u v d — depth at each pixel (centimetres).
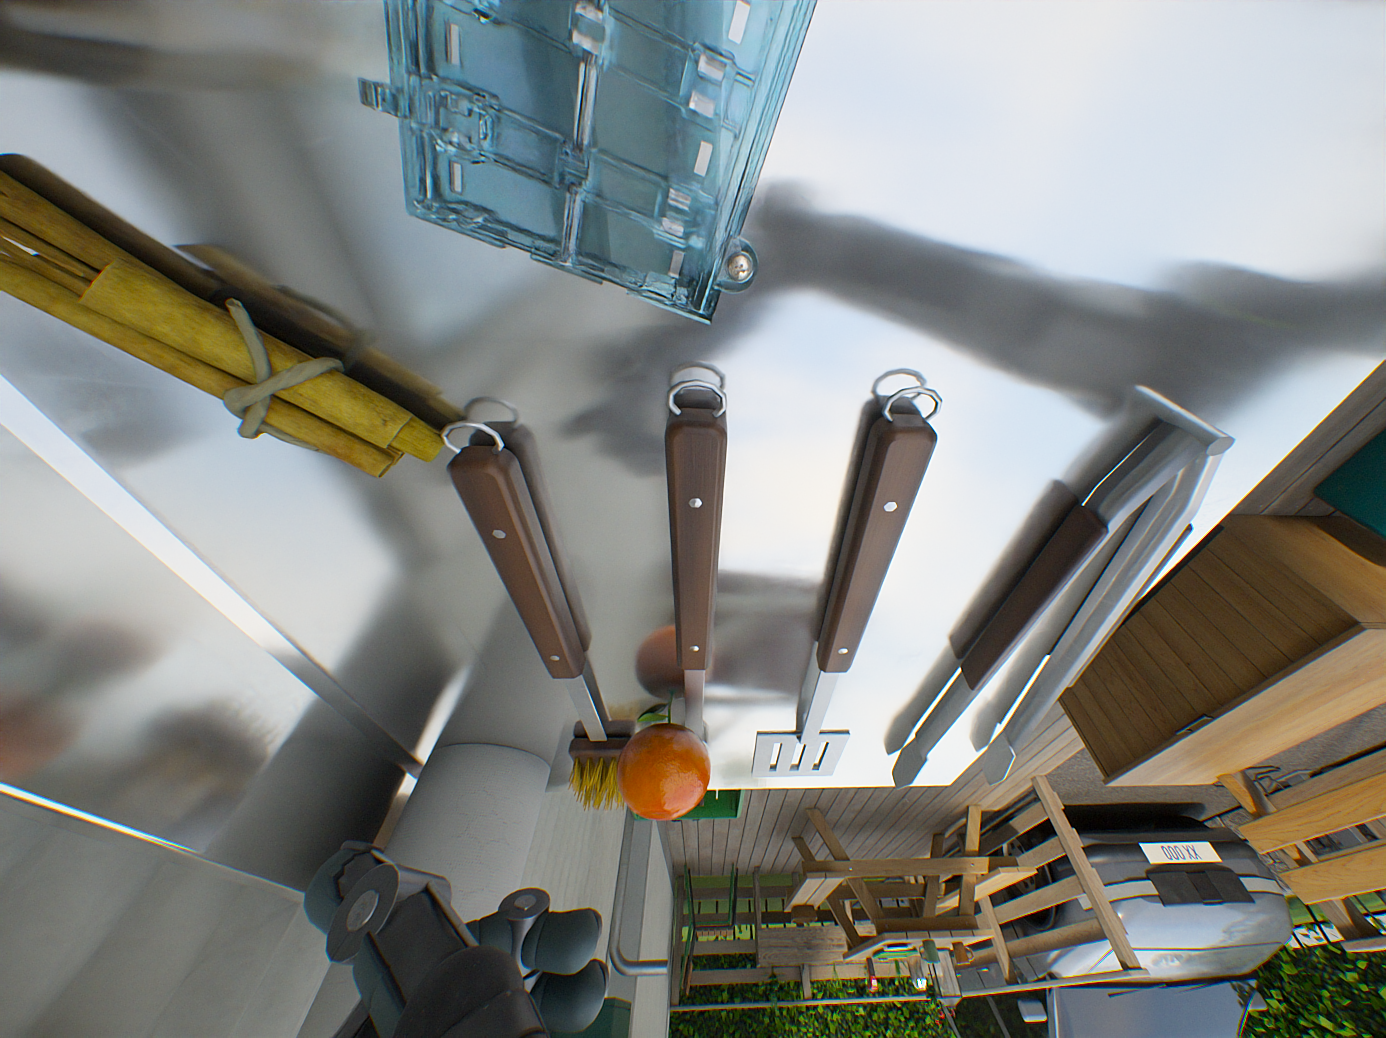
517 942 14.7
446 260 14.8
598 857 138.0
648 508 22.2
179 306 14.0
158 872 28.0
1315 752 294.3
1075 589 27.5
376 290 15.4
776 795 316.5
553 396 18.1
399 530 22.6
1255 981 322.9
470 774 37.4
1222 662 145.5
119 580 20.9
